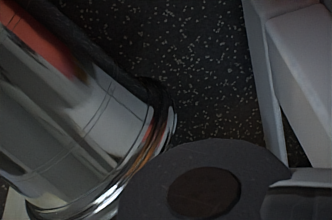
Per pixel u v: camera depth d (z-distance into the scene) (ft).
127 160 0.907
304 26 0.842
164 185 0.218
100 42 1.094
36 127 0.832
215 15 1.101
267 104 1.080
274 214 0.191
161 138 0.923
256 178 0.209
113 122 0.890
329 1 0.886
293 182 0.202
